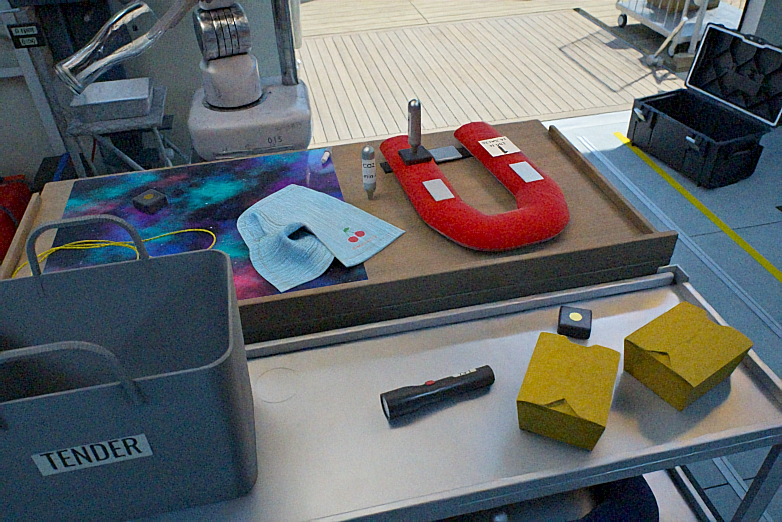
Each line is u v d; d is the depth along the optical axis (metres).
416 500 0.729
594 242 1.093
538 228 1.069
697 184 2.862
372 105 3.696
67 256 1.112
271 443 0.823
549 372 0.814
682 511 1.080
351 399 0.876
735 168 2.867
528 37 4.529
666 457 0.779
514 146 1.283
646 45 4.319
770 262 2.423
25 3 2.138
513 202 1.203
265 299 0.928
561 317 0.959
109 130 2.177
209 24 1.563
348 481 0.775
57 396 0.587
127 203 1.246
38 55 2.180
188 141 2.961
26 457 0.631
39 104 2.673
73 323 0.775
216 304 0.803
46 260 1.108
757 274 2.369
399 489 0.764
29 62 2.568
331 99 3.785
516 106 3.616
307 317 0.960
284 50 1.744
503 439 0.815
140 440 0.651
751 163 2.876
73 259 1.104
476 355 0.933
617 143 3.222
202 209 1.219
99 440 0.638
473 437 0.819
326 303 0.951
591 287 1.015
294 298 0.932
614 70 3.988
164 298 0.783
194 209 1.220
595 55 4.204
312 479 0.779
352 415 0.854
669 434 0.812
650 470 0.790
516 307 0.998
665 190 2.854
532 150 1.363
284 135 1.671
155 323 0.800
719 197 2.793
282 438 0.828
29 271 1.084
